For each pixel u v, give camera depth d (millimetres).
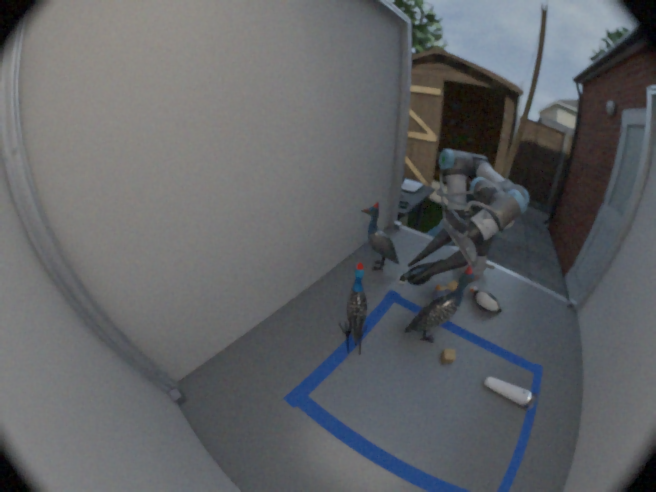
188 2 128
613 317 235
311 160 480
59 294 136
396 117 689
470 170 597
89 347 158
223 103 276
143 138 207
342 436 323
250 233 433
